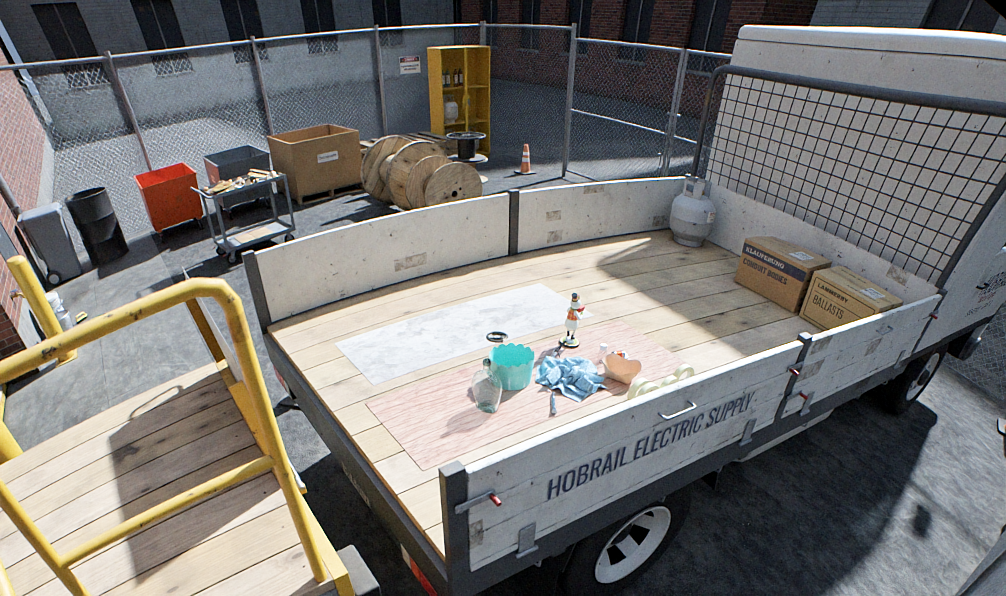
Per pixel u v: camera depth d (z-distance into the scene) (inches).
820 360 78.91
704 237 129.58
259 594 65.64
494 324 102.12
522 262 121.19
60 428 146.97
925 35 78.95
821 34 90.19
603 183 119.73
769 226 118.46
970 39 74.78
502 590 108.44
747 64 103.84
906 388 132.77
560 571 92.56
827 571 110.52
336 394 89.20
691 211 123.40
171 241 244.91
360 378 91.79
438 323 102.63
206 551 69.79
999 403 156.45
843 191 102.15
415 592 108.38
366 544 115.59
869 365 93.02
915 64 81.35
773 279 110.66
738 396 72.35
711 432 75.64
